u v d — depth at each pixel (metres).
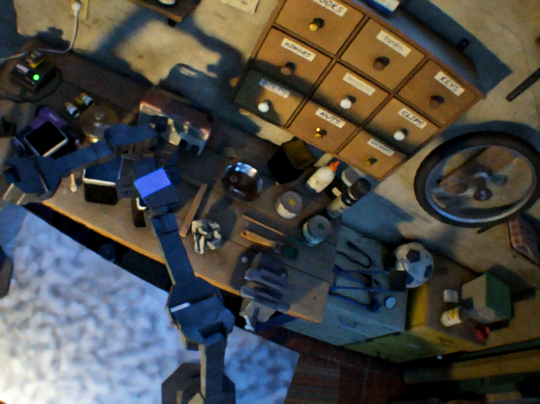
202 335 0.576
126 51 1.161
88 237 1.563
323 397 1.844
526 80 0.839
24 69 1.012
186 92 1.266
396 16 0.745
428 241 1.628
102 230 0.961
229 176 1.209
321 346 2.002
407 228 1.589
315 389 1.852
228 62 1.115
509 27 0.741
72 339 0.792
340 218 1.337
